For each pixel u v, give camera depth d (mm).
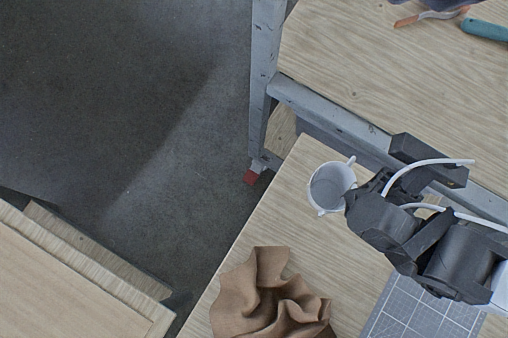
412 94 842
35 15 1762
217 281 756
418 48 865
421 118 830
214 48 1737
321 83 844
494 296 442
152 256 1545
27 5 1772
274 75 862
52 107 1671
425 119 830
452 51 864
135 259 1542
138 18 1764
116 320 728
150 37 1745
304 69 851
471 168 809
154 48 1734
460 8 860
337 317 745
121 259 1310
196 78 1706
